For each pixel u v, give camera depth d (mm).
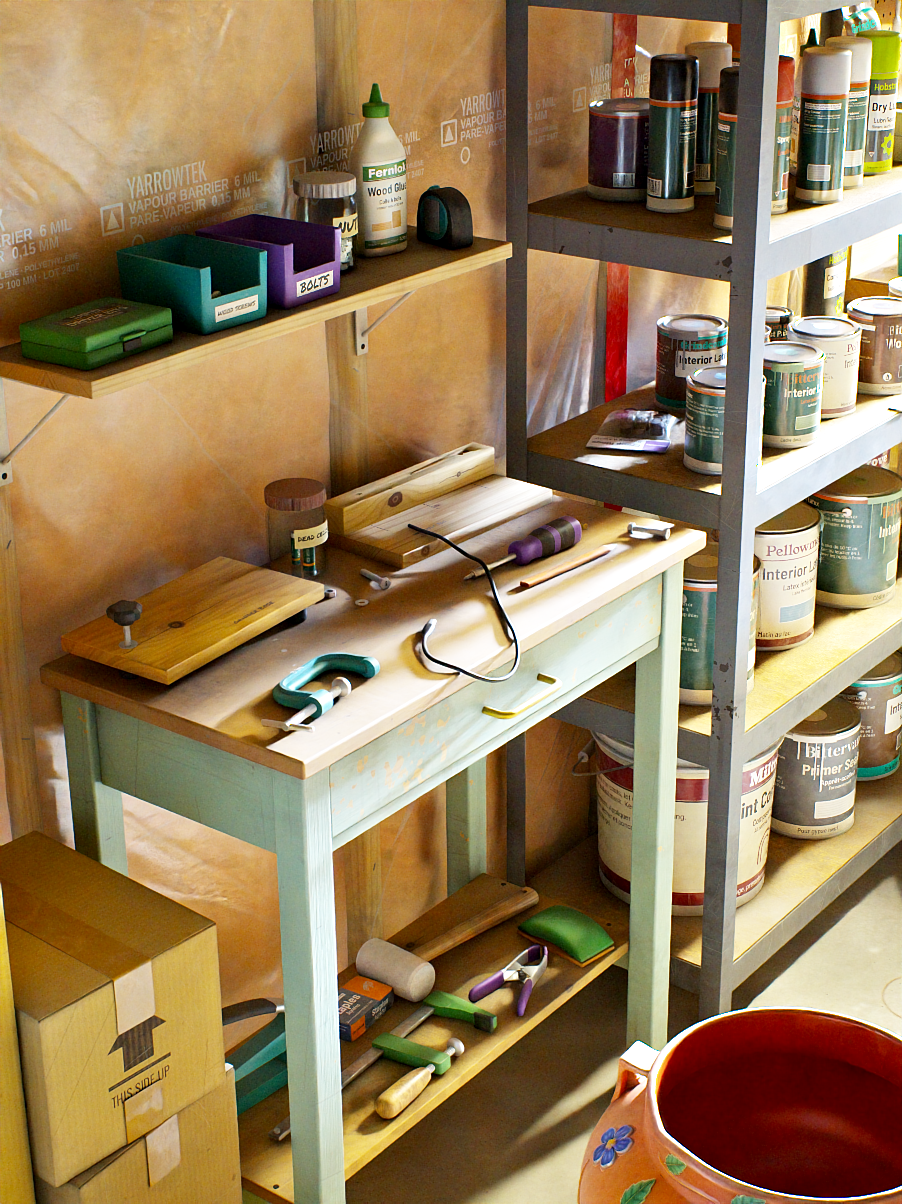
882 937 3346
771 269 2661
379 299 2423
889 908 3427
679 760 3068
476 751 2406
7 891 2200
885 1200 1656
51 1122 2034
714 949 3029
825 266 3358
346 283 2432
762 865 3231
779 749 3361
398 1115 2551
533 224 2810
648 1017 2926
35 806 2414
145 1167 2153
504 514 2701
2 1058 1996
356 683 2268
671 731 2766
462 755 2377
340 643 2366
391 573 2556
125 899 2186
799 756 3343
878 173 3003
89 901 2184
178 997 2127
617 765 3133
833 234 2776
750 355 2665
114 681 2280
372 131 2494
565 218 2778
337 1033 2298
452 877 3079
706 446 2827
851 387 3058
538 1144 2874
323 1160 2335
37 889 2207
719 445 2819
